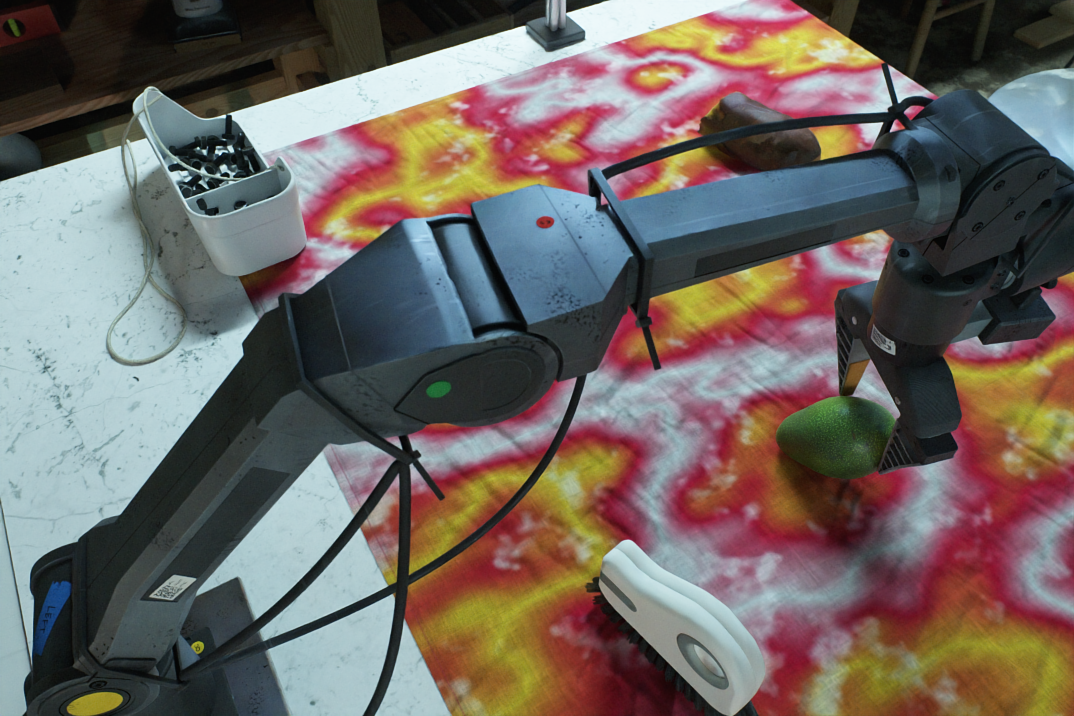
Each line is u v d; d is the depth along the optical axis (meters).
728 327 0.802
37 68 1.388
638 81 1.068
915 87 1.057
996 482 0.692
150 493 0.414
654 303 0.822
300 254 0.869
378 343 0.349
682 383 0.759
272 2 1.561
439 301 0.353
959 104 0.428
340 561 0.651
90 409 0.745
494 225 0.382
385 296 0.362
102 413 0.742
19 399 0.752
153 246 0.875
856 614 0.621
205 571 0.421
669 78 1.072
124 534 0.424
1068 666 0.596
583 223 0.378
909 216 0.412
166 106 0.939
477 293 0.359
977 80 2.387
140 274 0.852
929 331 0.500
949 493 0.686
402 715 0.578
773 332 0.797
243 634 0.427
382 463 0.706
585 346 0.368
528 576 0.641
